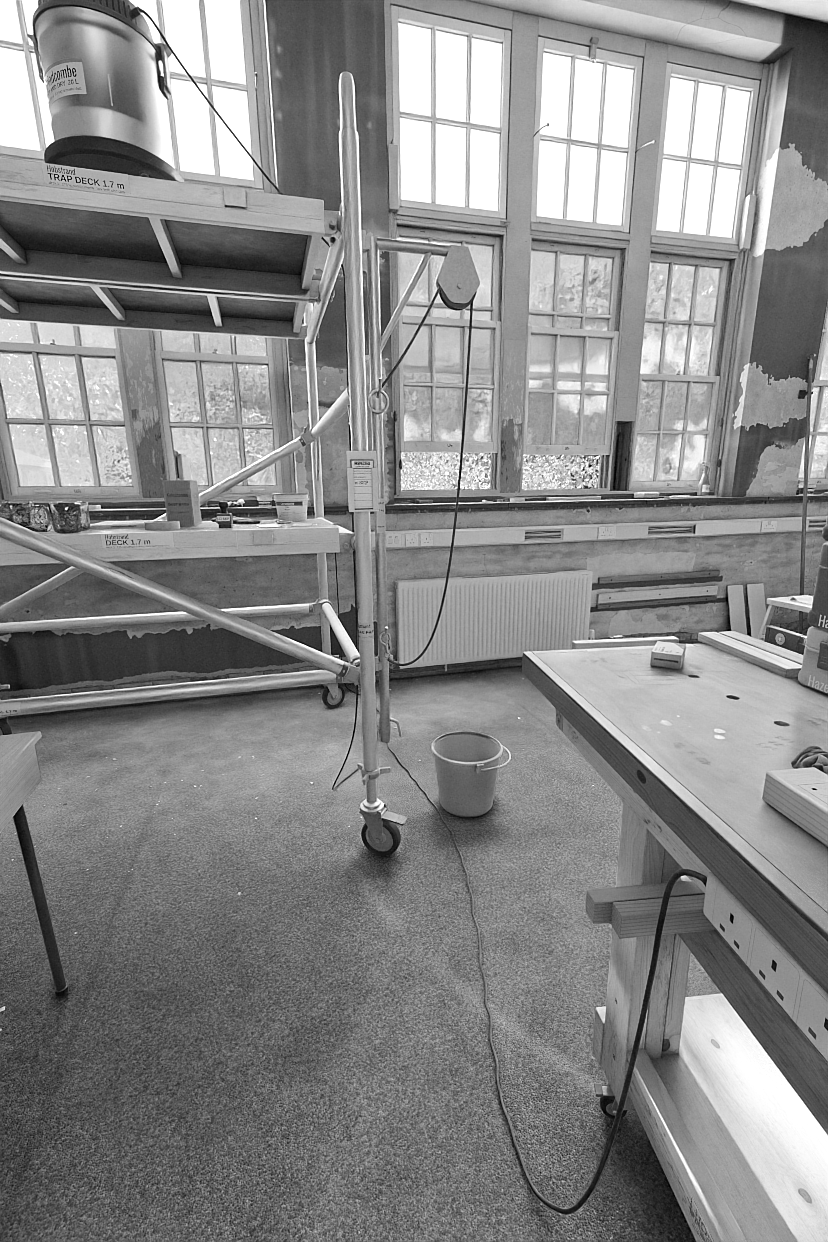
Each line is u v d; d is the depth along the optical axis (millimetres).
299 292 2143
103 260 1961
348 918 1722
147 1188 1076
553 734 2975
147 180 1490
